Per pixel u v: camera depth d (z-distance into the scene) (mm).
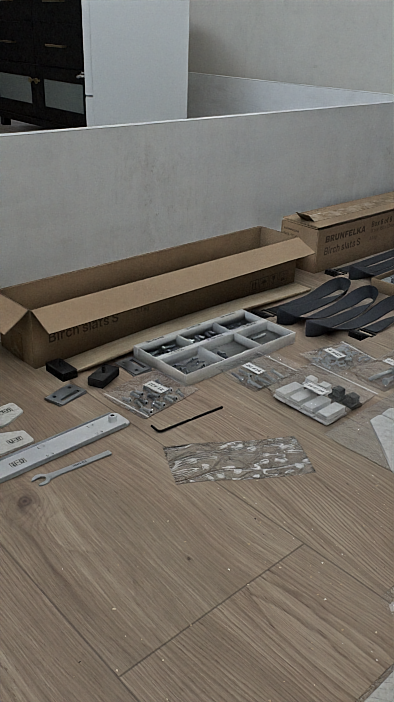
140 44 2212
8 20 3788
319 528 910
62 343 1319
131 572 827
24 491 961
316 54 2794
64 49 3432
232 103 2947
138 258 1552
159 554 856
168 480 995
